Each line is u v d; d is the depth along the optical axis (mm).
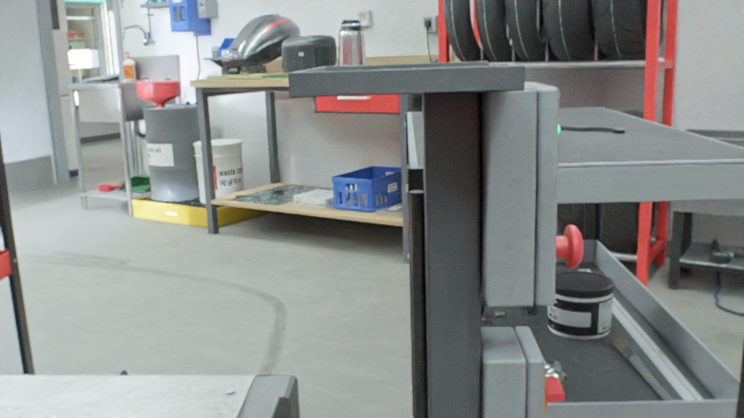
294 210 3741
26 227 4459
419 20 3836
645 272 2921
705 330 2487
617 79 3333
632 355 1060
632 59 2854
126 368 2349
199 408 620
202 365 2356
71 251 3847
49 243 4036
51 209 4991
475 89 512
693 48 3126
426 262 654
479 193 635
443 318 661
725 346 2347
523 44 2987
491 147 596
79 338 2618
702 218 3245
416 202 658
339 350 2441
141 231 4249
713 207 2765
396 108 3280
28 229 4402
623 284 1367
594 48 2944
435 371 673
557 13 2817
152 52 5024
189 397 641
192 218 4331
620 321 1228
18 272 1669
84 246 3944
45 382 679
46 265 3592
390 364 2317
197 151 4347
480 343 667
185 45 4832
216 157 4297
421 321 682
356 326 2652
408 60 3887
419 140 1038
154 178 4528
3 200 1612
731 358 2255
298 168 4498
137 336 2622
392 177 3716
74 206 5068
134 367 2355
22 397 649
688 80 3163
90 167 6956
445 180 634
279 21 3981
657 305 1179
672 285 2912
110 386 667
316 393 2135
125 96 4580
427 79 512
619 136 1009
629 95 3317
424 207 664
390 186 3718
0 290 3210
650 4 2709
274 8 4355
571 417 854
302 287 3120
